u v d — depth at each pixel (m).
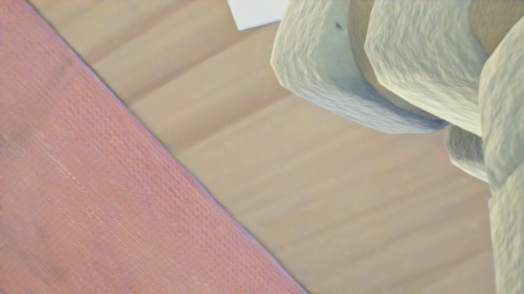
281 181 0.269
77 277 0.296
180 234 0.280
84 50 0.264
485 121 0.052
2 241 0.296
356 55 0.080
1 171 0.284
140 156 0.272
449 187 0.259
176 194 0.275
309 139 0.261
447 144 0.098
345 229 0.271
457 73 0.062
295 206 0.272
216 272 0.283
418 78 0.066
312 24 0.084
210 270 0.283
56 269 0.296
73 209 0.285
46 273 0.298
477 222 0.262
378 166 0.261
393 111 0.084
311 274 0.281
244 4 0.247
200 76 0.260
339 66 0.082
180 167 0.272
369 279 0.277
